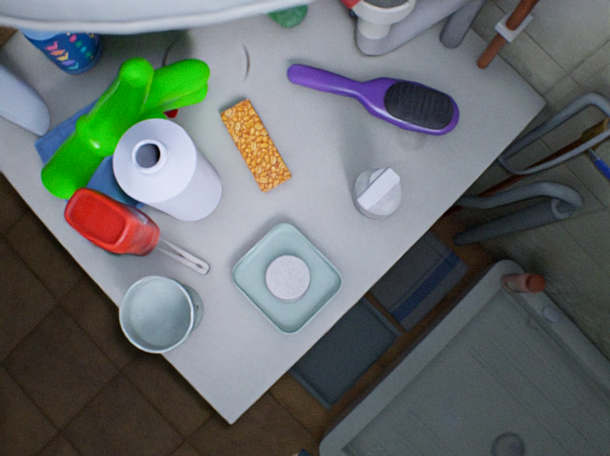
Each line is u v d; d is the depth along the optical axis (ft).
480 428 5.084
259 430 5.272
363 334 5.350
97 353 5.333
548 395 5.107
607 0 1.824
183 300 2.312
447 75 2.656
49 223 2.585
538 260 4.460
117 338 5.348
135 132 1.883
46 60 2.661
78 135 2.268
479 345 5.157
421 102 2.568
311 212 2.593
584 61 2.191
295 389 5.311
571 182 3.064
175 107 2.447
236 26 2.676
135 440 5.256
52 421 5.265
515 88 2.652
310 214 2.593
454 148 2.623
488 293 4.941
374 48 1.933
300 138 2.625
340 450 4.811
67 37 2.312
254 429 5.273
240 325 2.545
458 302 4.986
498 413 5.097
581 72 2.263
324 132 2.628
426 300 5.342
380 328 5.356
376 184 2.085
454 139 2.627
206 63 2.436
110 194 2.596
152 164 2.350
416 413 5.098
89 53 2.541
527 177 3.482
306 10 2.625
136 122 2.297
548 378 5.127
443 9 2.032
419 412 5.099
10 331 5.347
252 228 2.586
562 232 3.673
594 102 2.187
